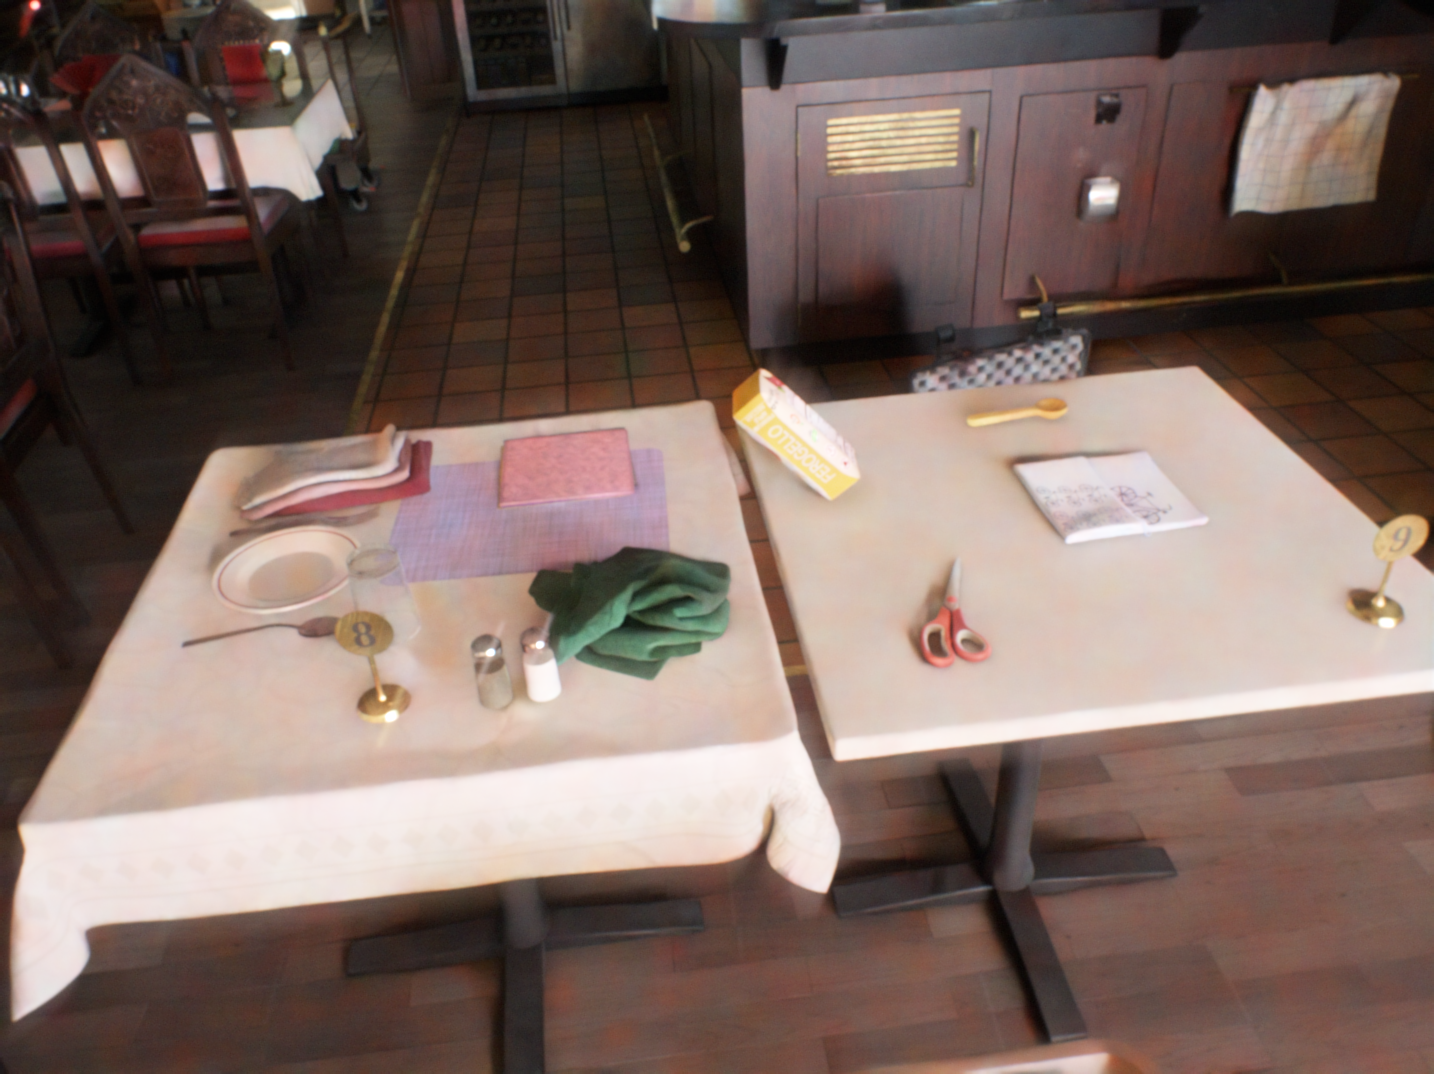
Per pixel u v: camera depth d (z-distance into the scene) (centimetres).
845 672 124.5
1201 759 212.4
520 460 165.7
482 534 151.5
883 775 213.3
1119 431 166.3
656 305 414.9
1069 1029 166.4
